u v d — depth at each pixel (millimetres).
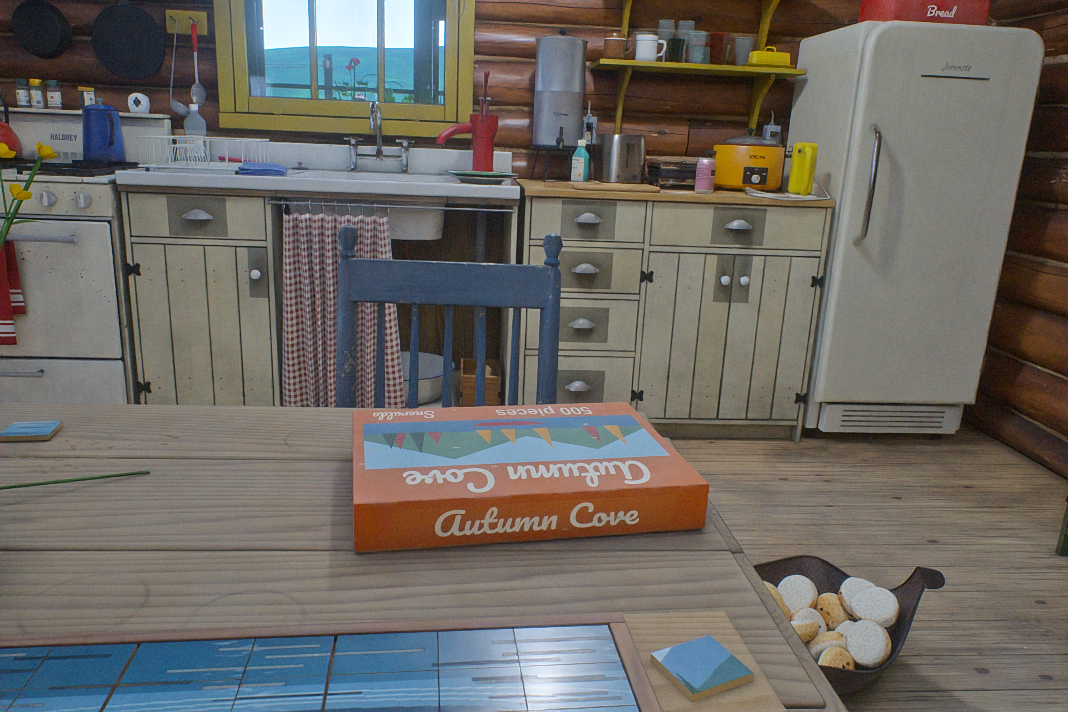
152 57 3007
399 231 2762
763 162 2975
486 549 656
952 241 2810
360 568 615
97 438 842
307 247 2668
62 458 788
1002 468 2868
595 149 3121
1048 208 2937
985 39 2631
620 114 3203
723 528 778
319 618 550
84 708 441
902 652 1784
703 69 3018
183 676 470
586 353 2868
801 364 2943
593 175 3145
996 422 3135
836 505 2509
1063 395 2801
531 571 621
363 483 656
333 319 2751
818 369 2938
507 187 2669
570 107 2975
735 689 488
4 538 635
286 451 830
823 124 2936
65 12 3002
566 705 460
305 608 560
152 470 770
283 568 610
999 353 3202
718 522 790
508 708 455
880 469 2810
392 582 597
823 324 2931
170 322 2728
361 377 2846
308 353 2768
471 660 496
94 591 569
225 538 650
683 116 3316
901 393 2953
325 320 2772
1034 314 2983
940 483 2713
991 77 2666
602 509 669
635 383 2913
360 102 3137
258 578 595
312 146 3149
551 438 773
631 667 493
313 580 595
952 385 2960
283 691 461
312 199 2701
